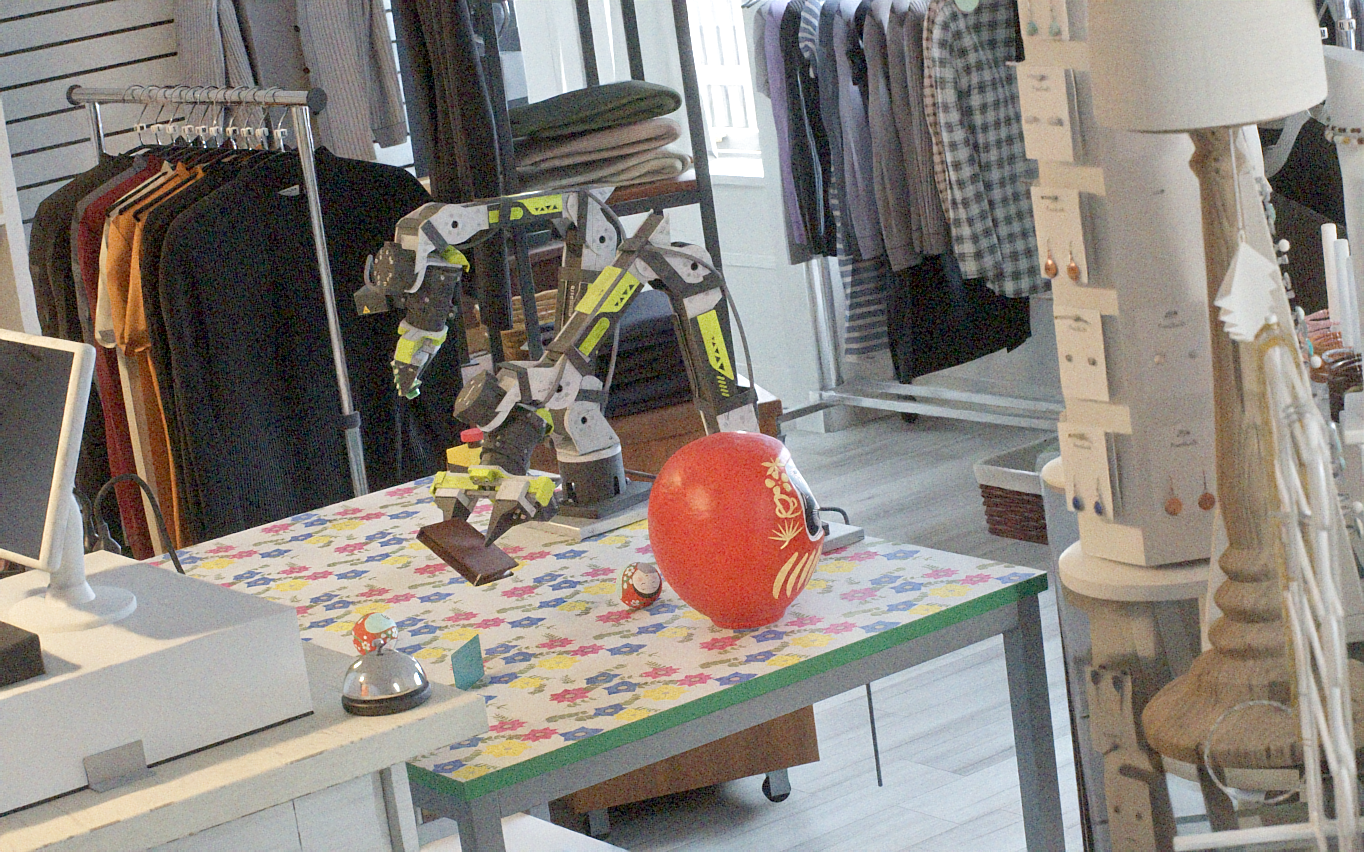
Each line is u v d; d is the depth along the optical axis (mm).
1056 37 2145
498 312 5213
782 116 7886
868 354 7946
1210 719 1862
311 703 2926
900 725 6044
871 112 7598
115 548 3329
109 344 5334
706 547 3858
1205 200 1836
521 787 3568
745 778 5868
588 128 5470
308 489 5263
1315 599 1446
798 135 7827
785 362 8887
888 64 7584
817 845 5469
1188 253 2166
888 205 7643
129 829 2705
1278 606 1866
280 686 2905
